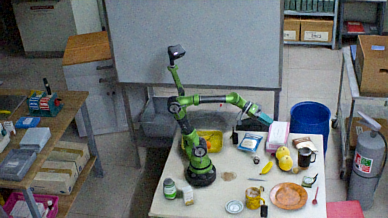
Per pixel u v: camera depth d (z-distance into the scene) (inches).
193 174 101.95
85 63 154.00
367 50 132.24
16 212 123.28
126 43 125.84
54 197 124.99
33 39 224.48
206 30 119.27
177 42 122.84
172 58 105.20
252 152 110.33
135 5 118.75
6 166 105.65
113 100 163.48
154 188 144.63
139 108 166.88
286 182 99.73
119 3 119.21
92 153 146.14
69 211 138.22
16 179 103.03
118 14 121.13
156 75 130.05
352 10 215.69
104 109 165.03
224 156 109.89
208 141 112.04
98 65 155.13
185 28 120.03
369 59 118.35
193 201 97.18
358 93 123.96
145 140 148.40
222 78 126.68
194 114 158.64
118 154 160.12
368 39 130.20
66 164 135.12
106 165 155.58
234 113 157.39
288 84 190.47
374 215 127.33
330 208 108.13
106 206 139.23
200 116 156.60
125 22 122.15
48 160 139.19
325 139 138.89
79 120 166.07
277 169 104.58
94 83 158.70
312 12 206.00
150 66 128.70
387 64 118.07
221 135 115.46
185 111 103.52
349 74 132.74
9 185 103.02
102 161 157.49
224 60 123.36
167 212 96.00
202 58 124.25
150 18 120.17
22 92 138.13
